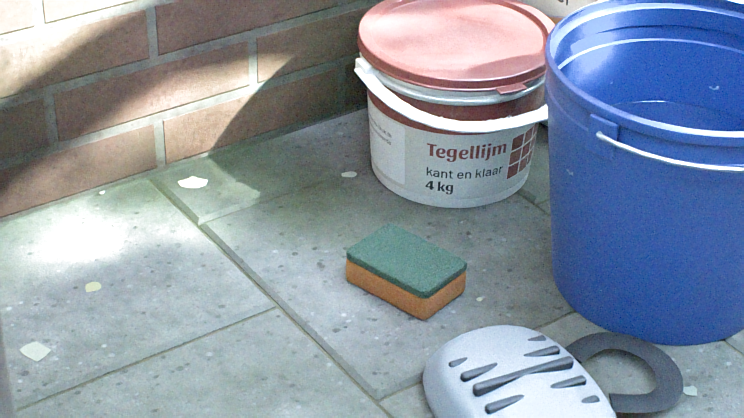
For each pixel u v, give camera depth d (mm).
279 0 1363
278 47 1392
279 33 1384
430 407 1090
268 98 1417
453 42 1309
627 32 1235
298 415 1086
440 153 1296
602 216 1112
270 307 1205
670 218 1077
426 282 1182
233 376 1123
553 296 1224
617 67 1246
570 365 1081
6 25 1200
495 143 1296
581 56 1216
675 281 1119
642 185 1067
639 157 1050
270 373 1127
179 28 1309
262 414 1086
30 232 1285
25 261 1247
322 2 1397
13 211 1294
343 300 1211
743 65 1229
